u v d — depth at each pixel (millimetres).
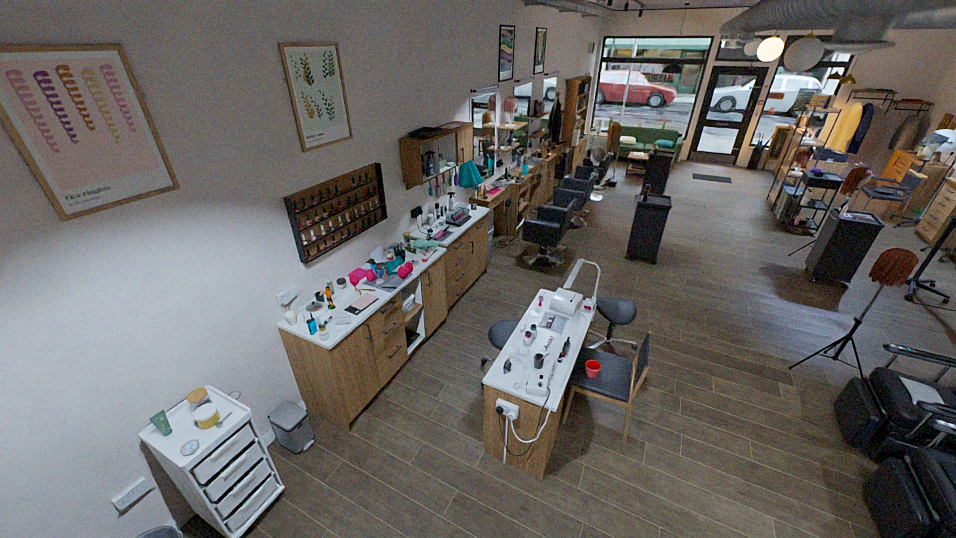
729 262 5162
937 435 2298
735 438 2890
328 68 2560
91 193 1637
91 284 1718
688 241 5697
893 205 6917
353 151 2950
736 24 4008
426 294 3525
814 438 2889
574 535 2327
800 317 4142
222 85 2012
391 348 3200
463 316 4163
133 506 2100
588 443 2855
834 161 6655
